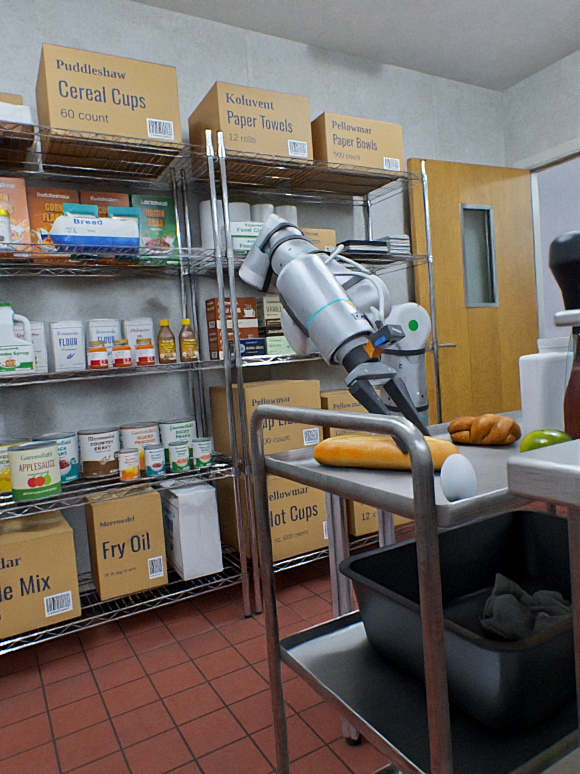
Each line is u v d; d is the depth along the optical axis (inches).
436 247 121.81
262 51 106.03
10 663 76.75
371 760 53.51
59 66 73.03
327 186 105.16
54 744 59.34
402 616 33.62
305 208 111.01
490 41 115.15
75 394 89.67
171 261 92.80
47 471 72.41
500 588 40.59
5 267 84.55
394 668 35.37
